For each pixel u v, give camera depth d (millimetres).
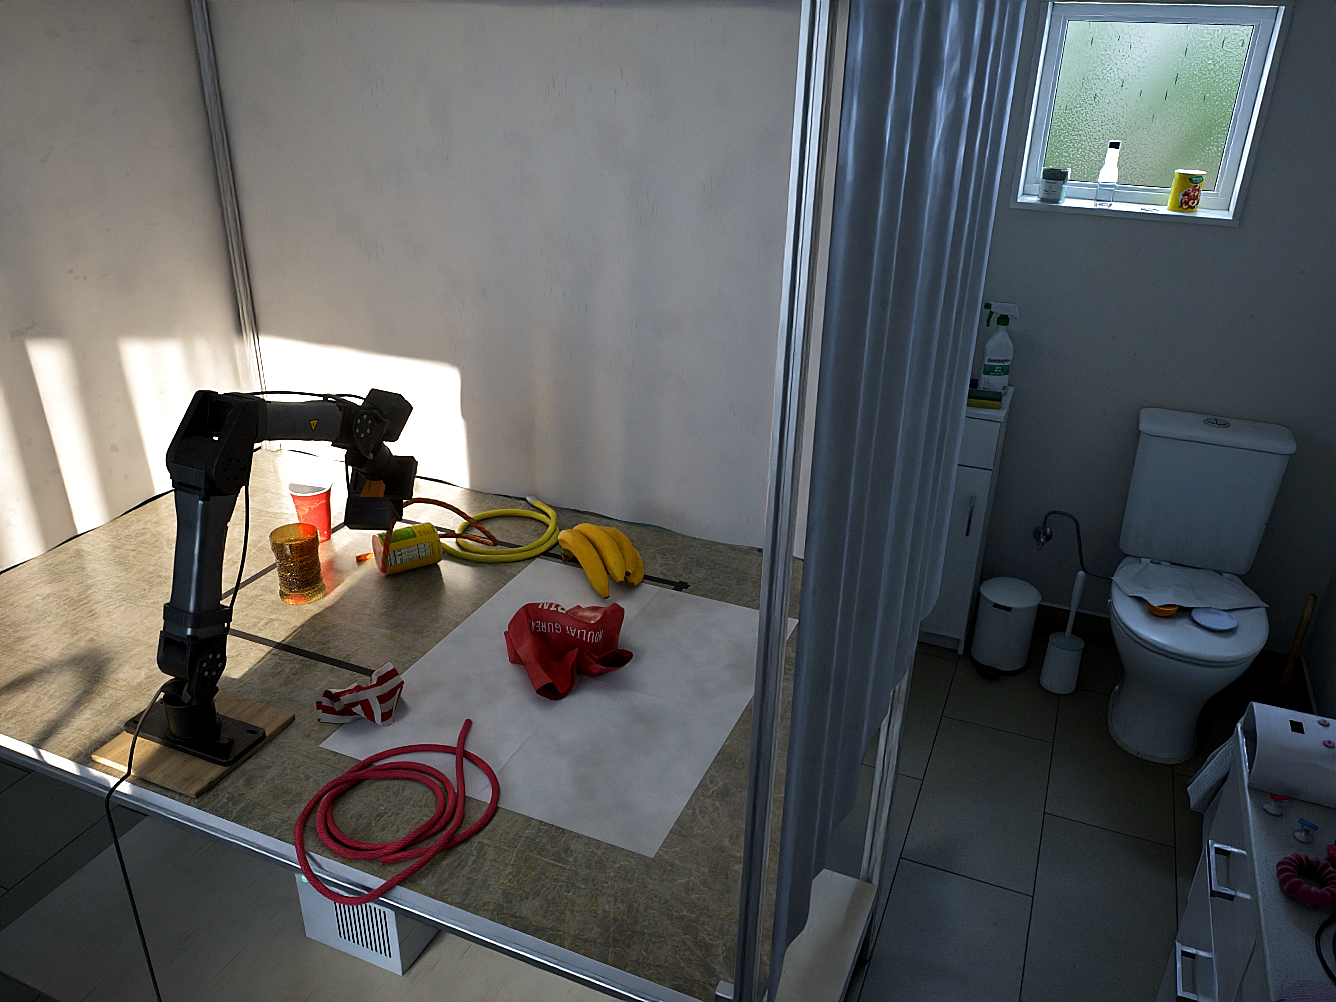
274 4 1932
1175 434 2858
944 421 1496
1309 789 1508
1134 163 2937
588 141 1799
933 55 934
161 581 1833
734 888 1226
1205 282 2850
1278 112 2636
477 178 1906
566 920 1179
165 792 1353
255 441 1398
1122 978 2206
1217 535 2934
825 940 1990
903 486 1300
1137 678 2734
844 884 2117
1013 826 2608
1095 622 3346
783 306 754
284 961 1924
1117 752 2874
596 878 1236
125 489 2065
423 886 1219
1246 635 2599
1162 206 2911
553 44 1753
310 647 1658
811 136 700
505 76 1810
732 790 1378
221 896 2058
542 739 1463
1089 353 3038
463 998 1860
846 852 2517
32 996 2115
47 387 1867
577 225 1868
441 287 2036
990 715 3013
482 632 1706
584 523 1878
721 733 1483
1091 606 3340
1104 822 2627
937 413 1411
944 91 1041
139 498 2104
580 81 1760
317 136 2012
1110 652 3319
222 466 1334
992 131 1411
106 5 1828
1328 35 2537
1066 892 2417
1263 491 2838
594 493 2092
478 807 1340
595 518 2087
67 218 1841
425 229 2003
